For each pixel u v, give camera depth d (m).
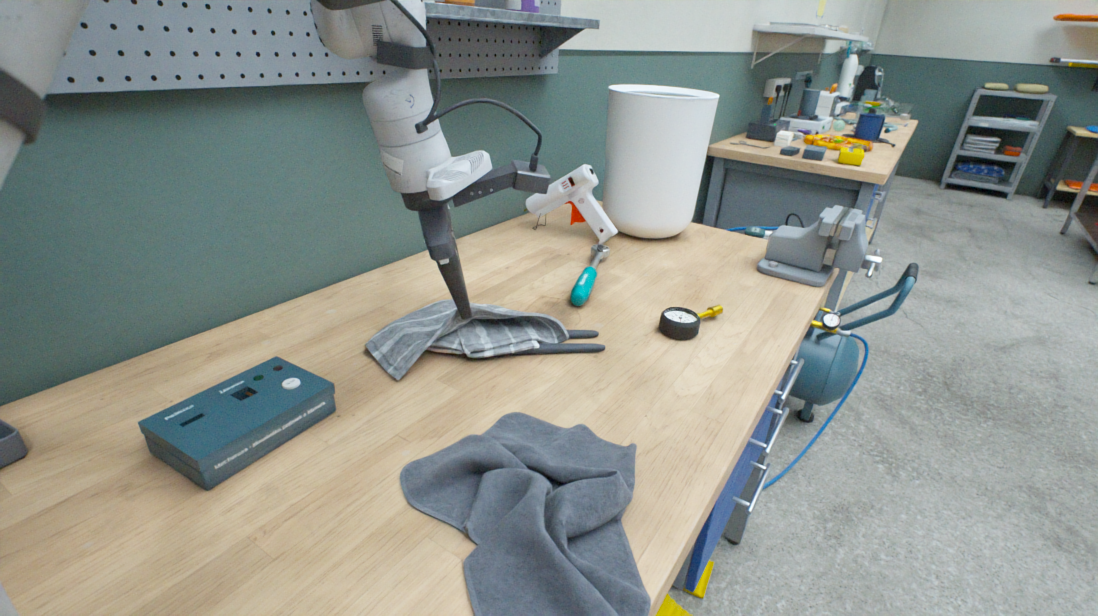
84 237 0.639
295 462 0.565
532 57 1.184
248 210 0.788
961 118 5.940
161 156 0.680
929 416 2.207
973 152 5.675
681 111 1.079
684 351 0.812
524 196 1.348
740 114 2.659
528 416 0.650
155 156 0.674
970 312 3.127
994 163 5.859
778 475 1.820
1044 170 5.728
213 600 0.430
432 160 0.595
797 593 1.459
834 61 4.353
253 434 0.549
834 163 2.198
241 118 0.744
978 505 1.788
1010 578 1.547
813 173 2.236
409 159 0.585
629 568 0.475
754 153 2.296
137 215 0.677
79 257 0.641
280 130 0.794
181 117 0.685
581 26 1.079
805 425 2.104
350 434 0.608
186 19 0.641
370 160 0.938
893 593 1.479
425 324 0.782
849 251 1.046
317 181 0.866
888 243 4.154
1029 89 5.267
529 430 0.628
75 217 0.627
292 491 0.531
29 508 0.497
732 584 1.471
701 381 0.744
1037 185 5.798
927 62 5.931
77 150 0.611
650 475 0.579
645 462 0.597
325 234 0.906
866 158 2.341
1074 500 1.838
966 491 1.842
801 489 1.800
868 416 2.181
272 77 0.740
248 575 0.450
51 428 0.589
